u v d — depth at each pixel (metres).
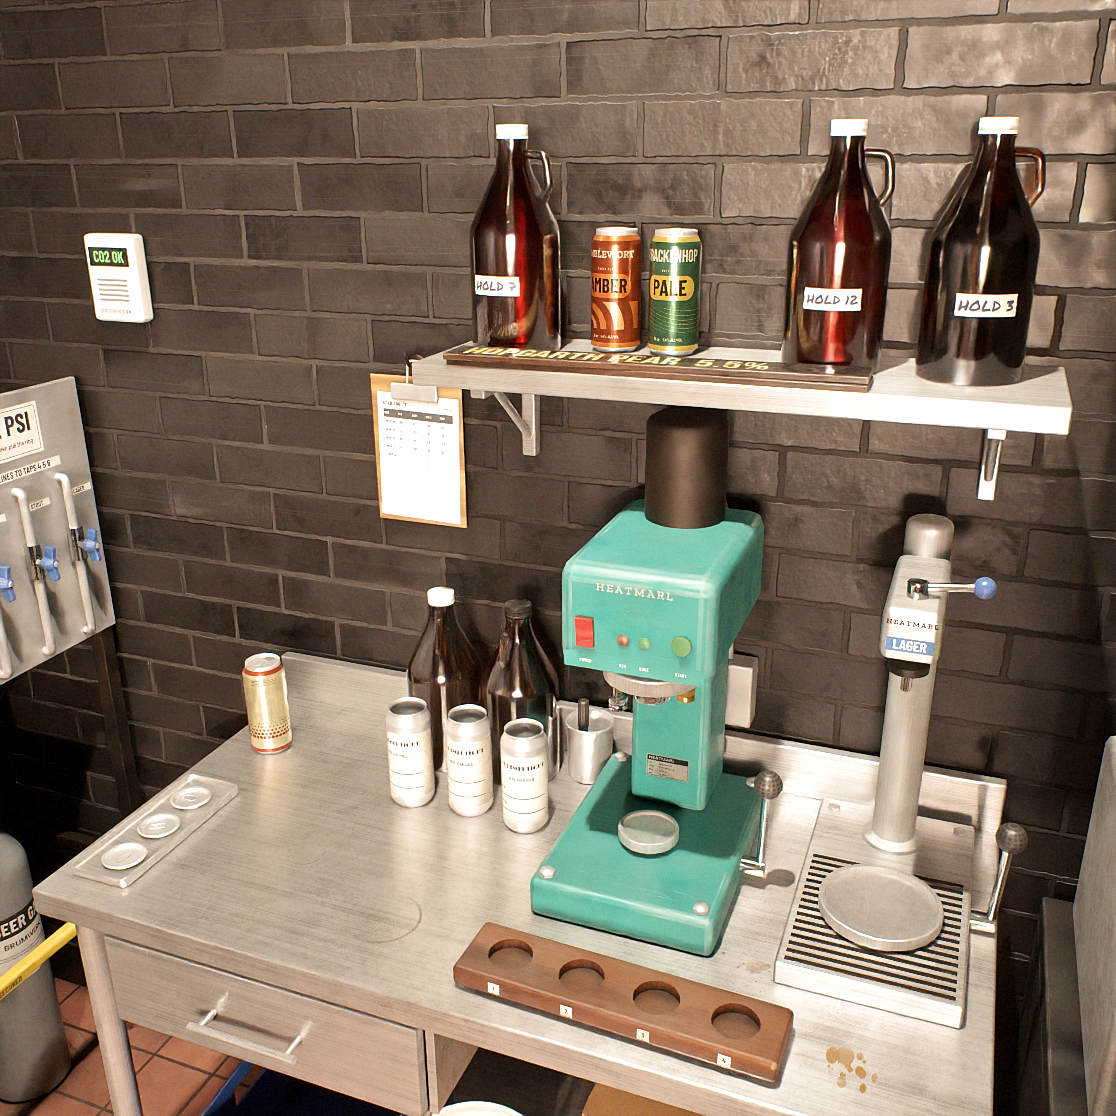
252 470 1.858
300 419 1.787
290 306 1.721
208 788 1.668
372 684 1.877
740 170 1.407
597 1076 1.191
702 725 1.459
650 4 1.379
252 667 1.714
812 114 1.354
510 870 1.483
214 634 2.018
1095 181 1.268
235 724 2.078
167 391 1.867
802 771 1.631
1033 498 1.412
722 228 1.440
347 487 1.798
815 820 1.587
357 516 1.811
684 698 1.373
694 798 1.501
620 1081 1.181
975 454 1.420
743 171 1.406
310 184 1.636
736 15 1.347
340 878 1.470
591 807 1.526
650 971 1.252
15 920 2.098
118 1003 1.469
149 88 1.681
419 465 1.715
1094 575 1.417
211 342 1.799
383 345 1.684
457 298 1.612
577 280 1.536
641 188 1.460
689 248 1.372
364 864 1.498
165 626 2.057
